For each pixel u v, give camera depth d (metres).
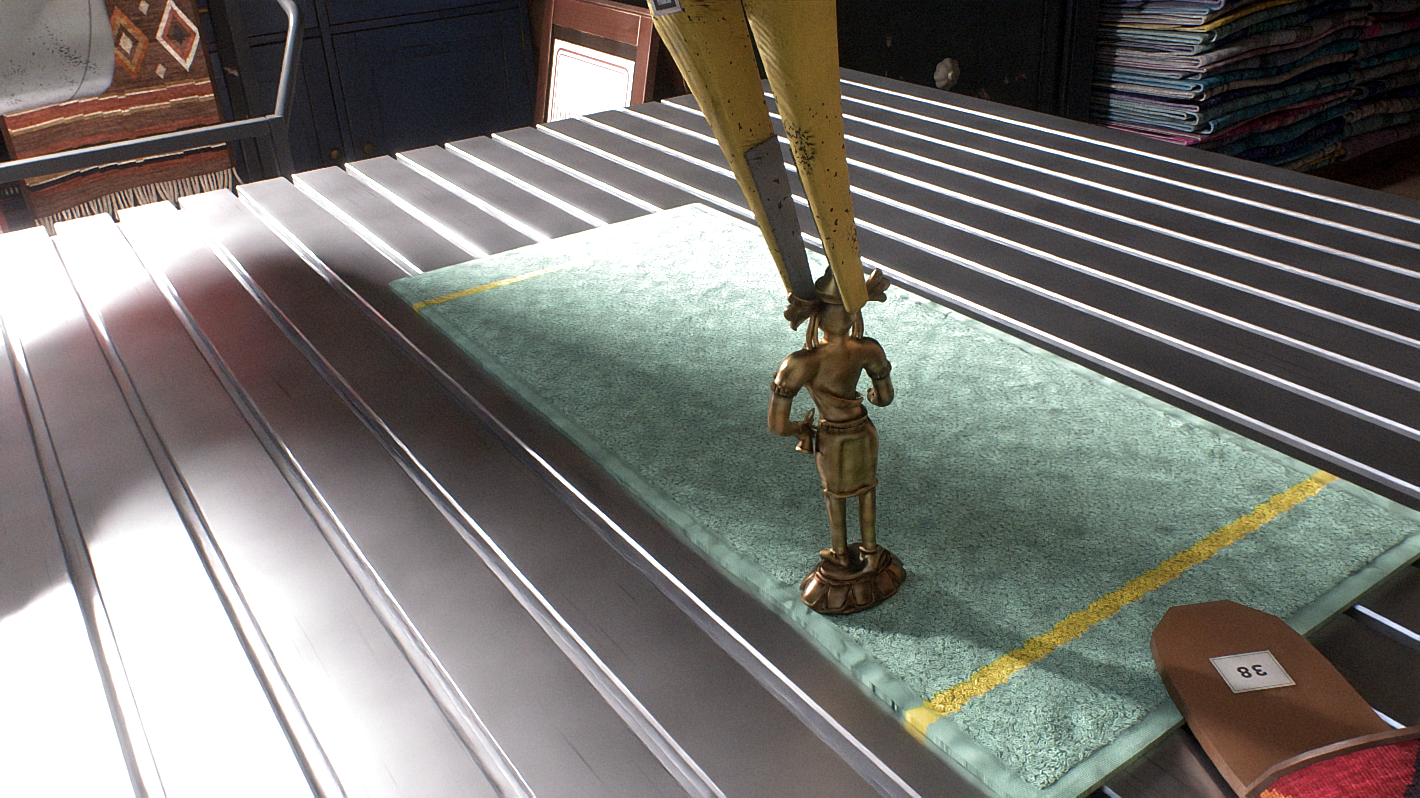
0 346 0.828
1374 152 3.492
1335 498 0.569
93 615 0.556
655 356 0.752
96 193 1.634
